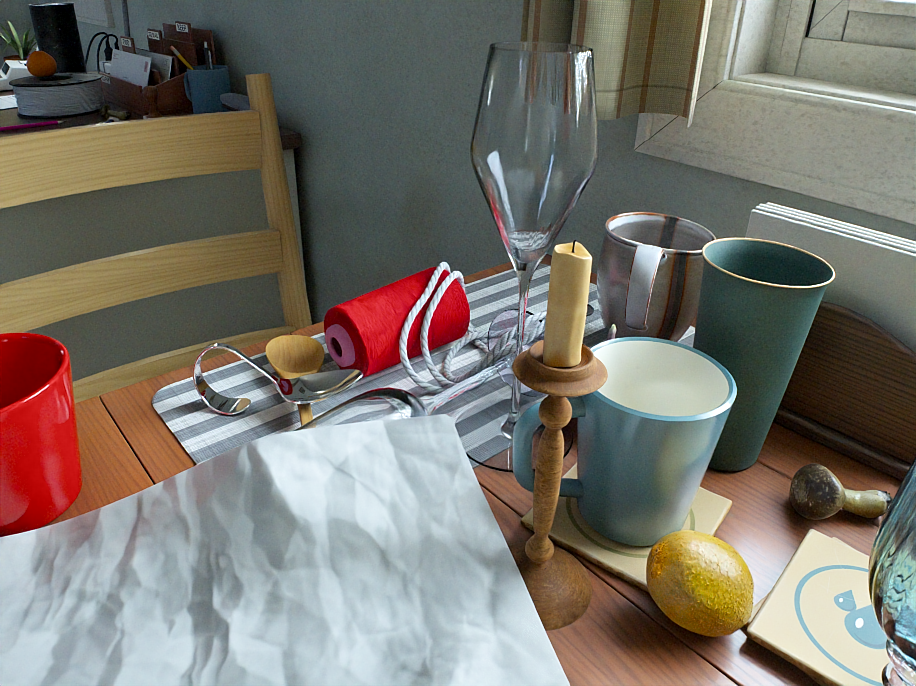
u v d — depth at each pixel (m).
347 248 1.289
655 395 0.398
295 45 1.213
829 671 0.301
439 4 0.896
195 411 0.483
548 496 0.319
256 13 1.289
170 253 0.756
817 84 0.597
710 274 0.391
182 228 1.195
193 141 0.740
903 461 0.433
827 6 0.605
